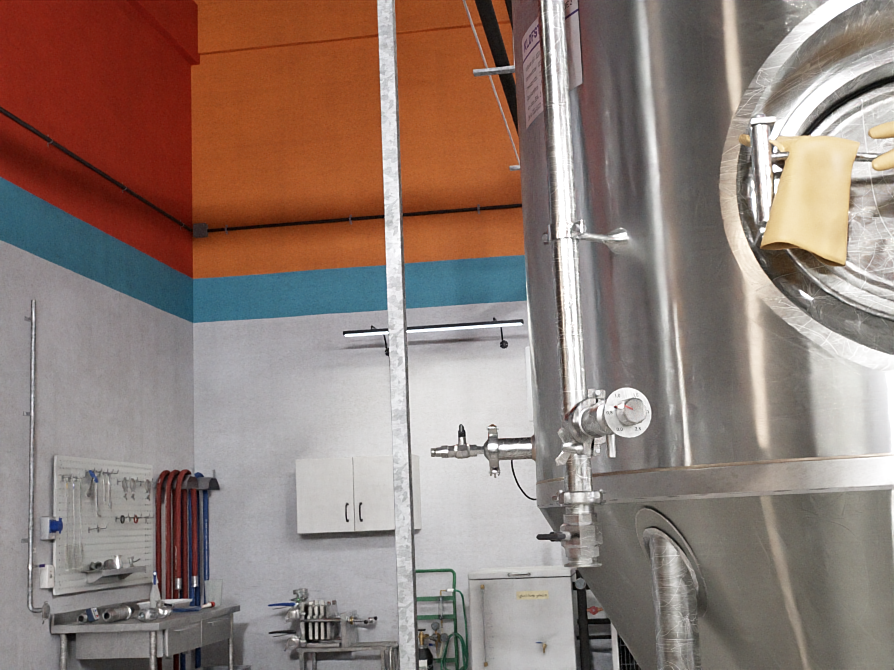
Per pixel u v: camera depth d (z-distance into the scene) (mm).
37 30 6609
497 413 8242
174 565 7936
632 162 1717
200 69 8973
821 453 1497
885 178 1611
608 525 1754
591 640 7924
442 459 8256
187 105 8860
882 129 1448
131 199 7733
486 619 7264
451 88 8638
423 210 8538
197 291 8720
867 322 1541
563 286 1639
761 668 1654
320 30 8820
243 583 8351
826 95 1583
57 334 6612
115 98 7587
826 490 1489
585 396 1622
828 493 1490
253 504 8422
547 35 1695
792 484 1509
